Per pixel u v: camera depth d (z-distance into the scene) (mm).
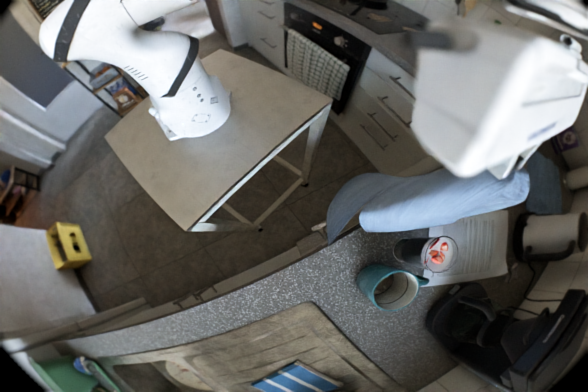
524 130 59
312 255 371
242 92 451
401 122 828
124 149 403
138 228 1218
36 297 457
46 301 522
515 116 51
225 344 302
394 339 311
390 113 851
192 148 405
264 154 405
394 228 293
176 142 409
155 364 370
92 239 1159
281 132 420
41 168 1248
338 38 683
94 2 72
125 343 271
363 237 383
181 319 316
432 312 314
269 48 1372
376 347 306
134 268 1127
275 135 418
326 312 336
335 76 835
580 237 165
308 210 1300
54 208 1200
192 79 281
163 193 375
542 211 388
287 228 1263
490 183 133
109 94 1308
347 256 371
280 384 266
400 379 265
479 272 354
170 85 261
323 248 376
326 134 1460
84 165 1344
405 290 294
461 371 227
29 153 950
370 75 786
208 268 1168
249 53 1727
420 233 386
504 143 62
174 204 370
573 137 365
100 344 251
